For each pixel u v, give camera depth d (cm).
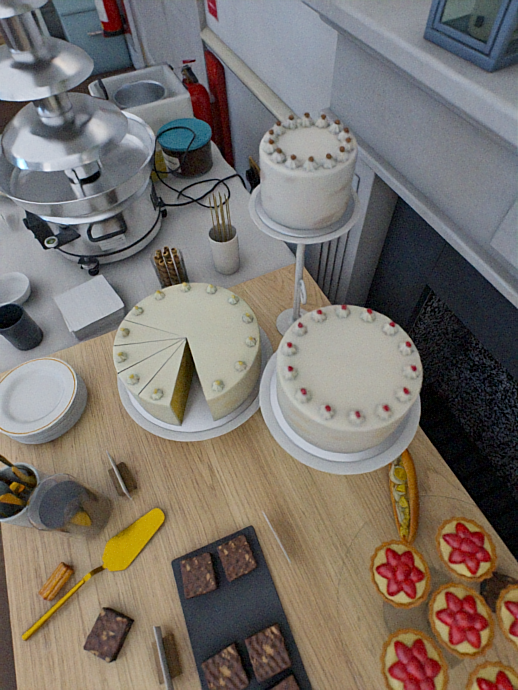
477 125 50.0
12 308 85.7
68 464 71.9
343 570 61.6
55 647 57.5
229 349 65.9
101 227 90.3
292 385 47.7
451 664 55.1
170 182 120.0
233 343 66.6
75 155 78.1
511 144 40.9
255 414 76.0
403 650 45.1
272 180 51.8
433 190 66.3
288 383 47.8
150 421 69.2
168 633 58.0
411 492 63.9
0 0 62.0
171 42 214.9
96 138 79.7
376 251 98.8
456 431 151.1
